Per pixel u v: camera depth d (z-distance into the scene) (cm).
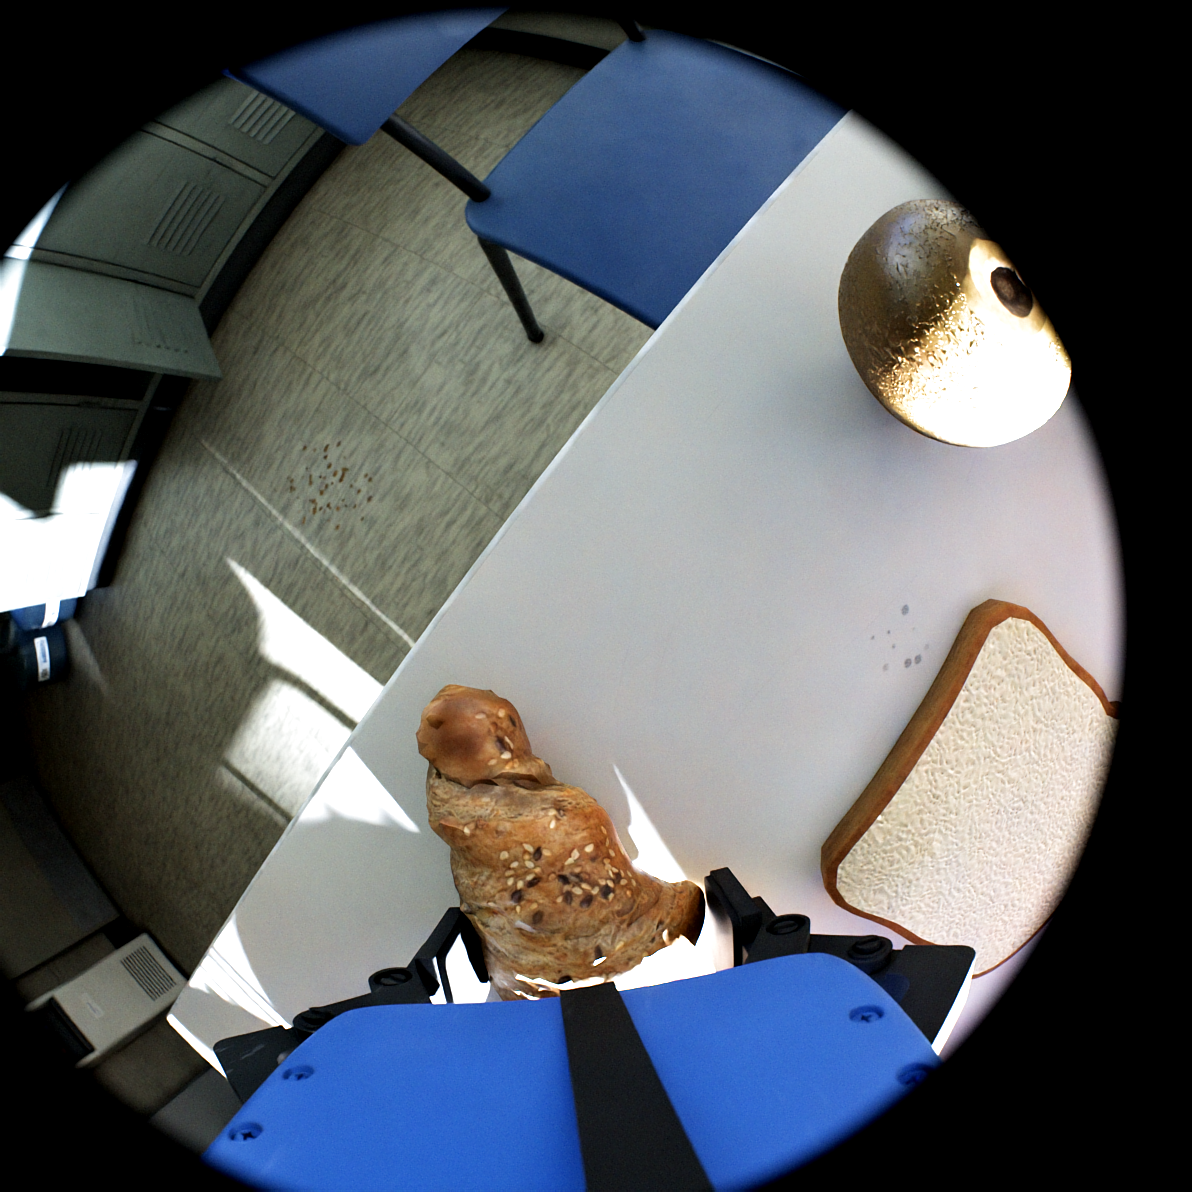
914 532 11.8
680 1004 7.0
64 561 113.6
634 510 14.4
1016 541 10.5
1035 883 9.8
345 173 92.0
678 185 34.9
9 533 90.7
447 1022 7.7
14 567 97.6
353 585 105.4
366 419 99.1
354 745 18.7
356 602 105.8
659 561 14.4
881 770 12.7
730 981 7.4
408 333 93.5
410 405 95.7
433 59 24.9
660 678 14.9
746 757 14.3
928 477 11.3
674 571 14.3
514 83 75.5
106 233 63.2
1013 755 10.2
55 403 82.5
